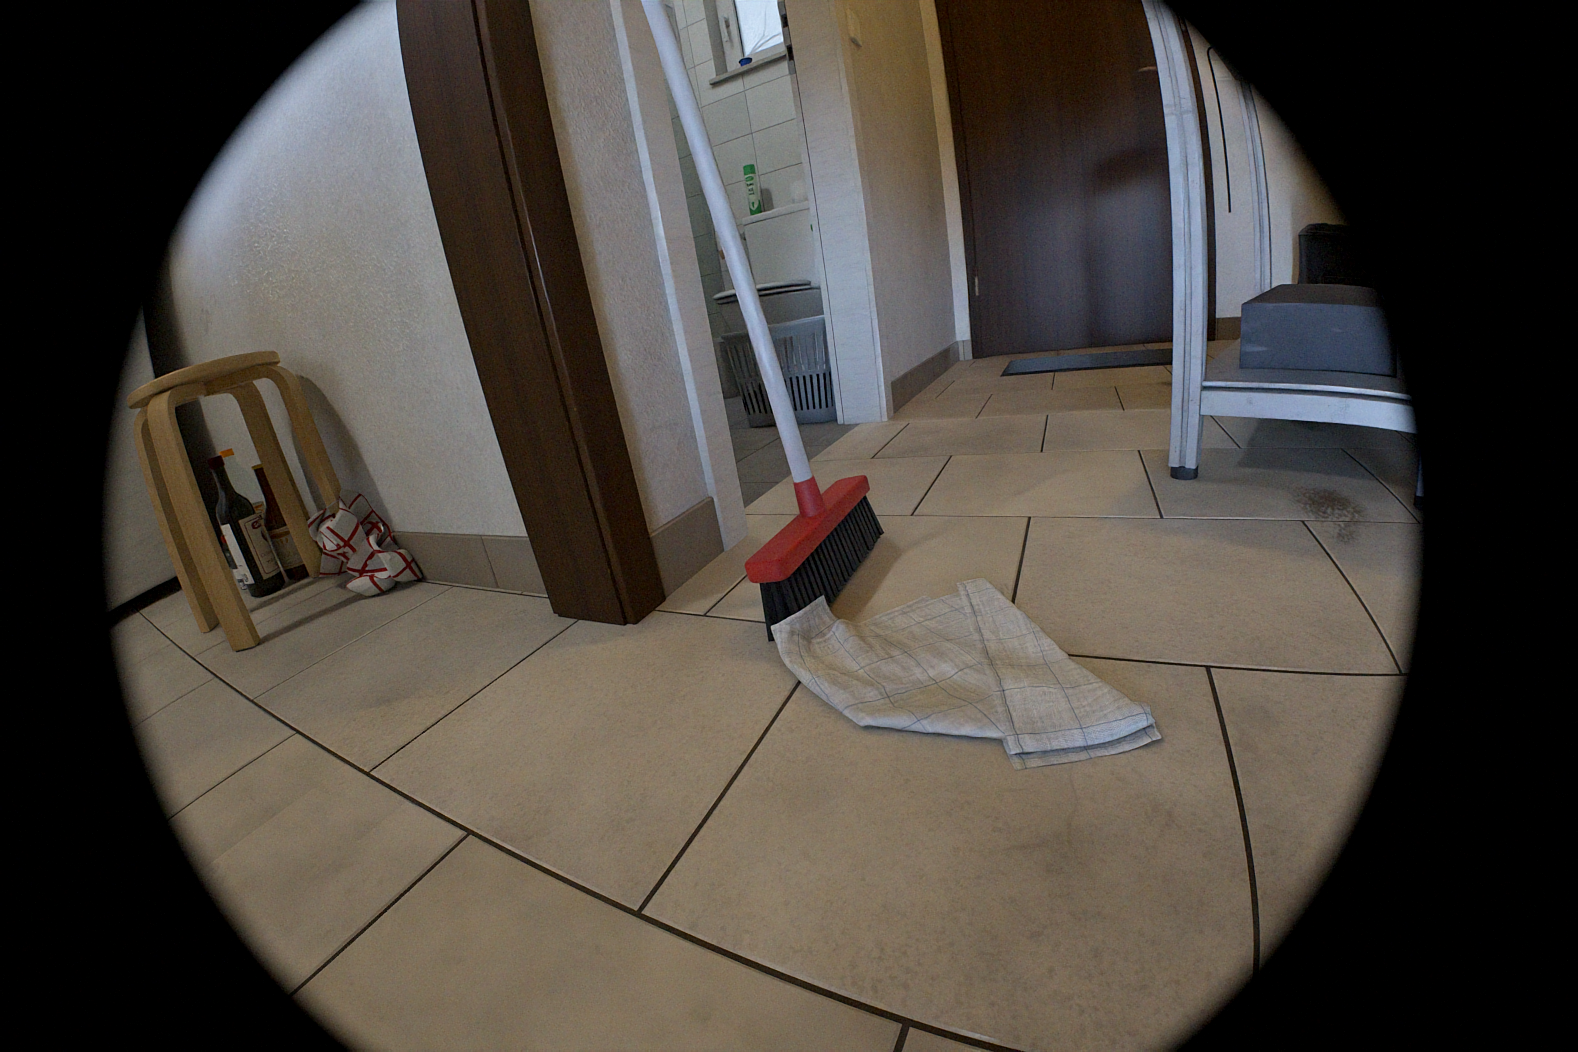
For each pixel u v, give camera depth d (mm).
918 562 733
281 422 1092
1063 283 2271
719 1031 265
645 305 726
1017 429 1274
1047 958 269
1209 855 297
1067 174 2107
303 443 915
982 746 422
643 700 553
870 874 340
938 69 2181
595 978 301
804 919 319
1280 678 412
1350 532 587
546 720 548
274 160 799
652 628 689
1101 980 251
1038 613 575
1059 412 1361
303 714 622
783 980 288
